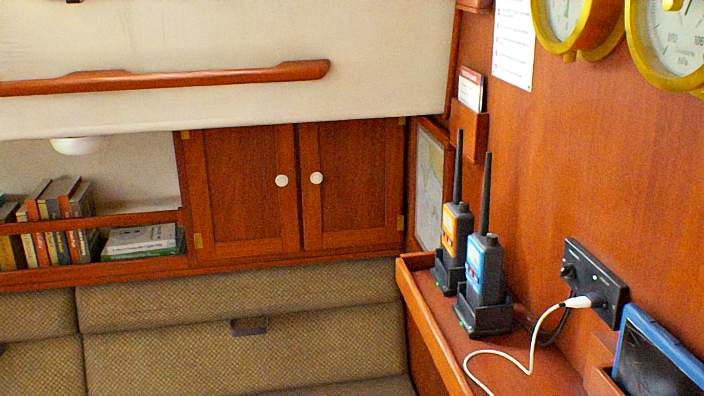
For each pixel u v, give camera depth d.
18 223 1.558
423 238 1.527
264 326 1.677
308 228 1.677
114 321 1.640
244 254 1.672
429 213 1.455
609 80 0.701
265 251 1.680
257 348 1.734
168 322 1.680
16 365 1.637
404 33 1.171
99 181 1.800
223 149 1.561
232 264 1.695
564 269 0.786
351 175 1.647
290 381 1.751
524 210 0.956
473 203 1.180
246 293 1.685
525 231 0.958
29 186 1.782
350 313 1.787
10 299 1.608
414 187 1.560
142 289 1.656
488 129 1.075
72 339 1.674
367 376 1.790
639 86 0.648
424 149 1.453
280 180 1.608
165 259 1.657
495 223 1.078
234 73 1.103
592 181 0.755
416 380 1.766
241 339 1.730
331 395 1.741
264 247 1.675
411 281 1.004
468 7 1.046
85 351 1.678
